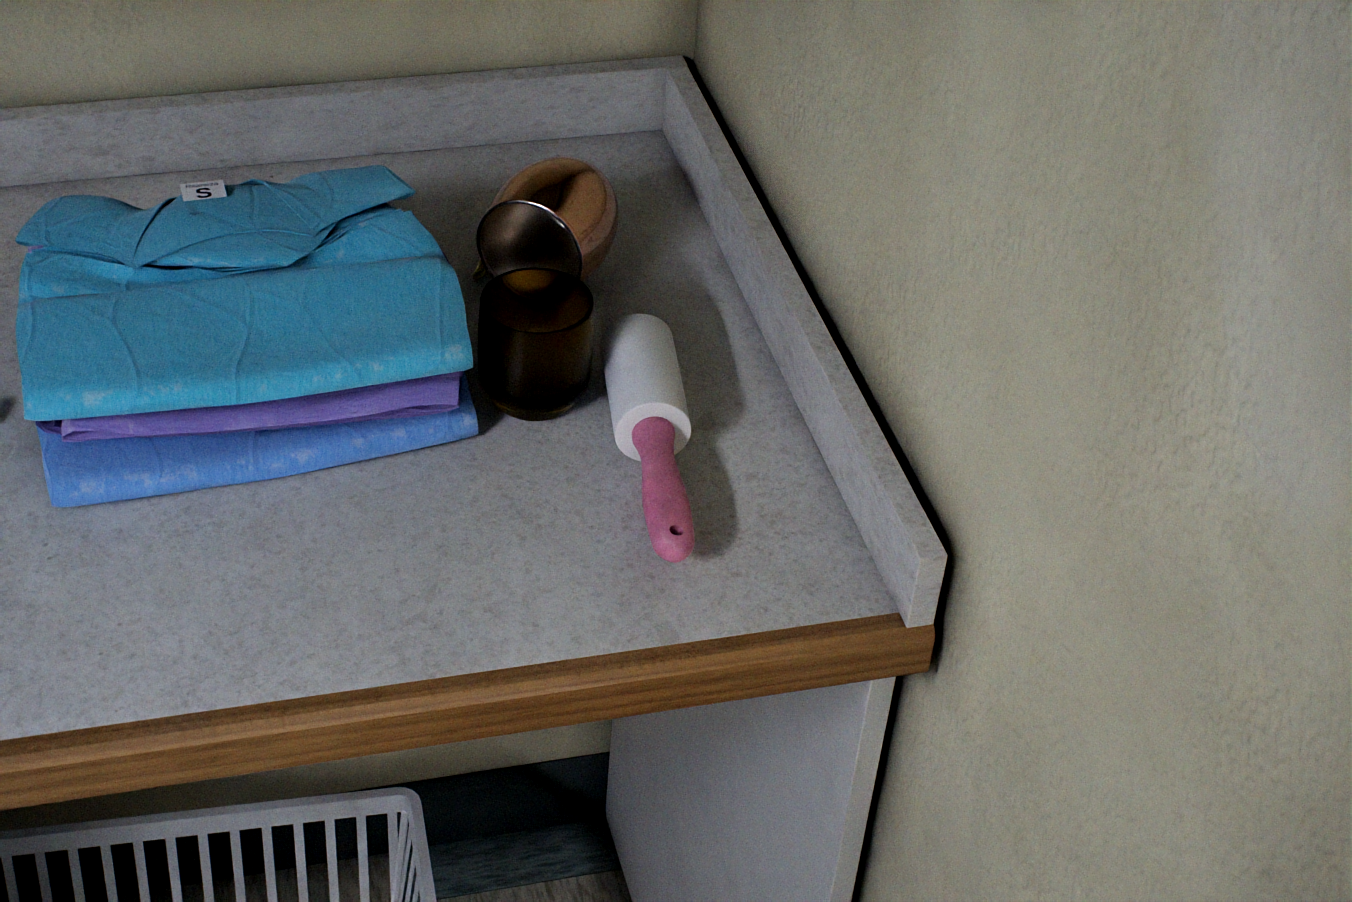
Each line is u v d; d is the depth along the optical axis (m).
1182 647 1.004
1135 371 1.019
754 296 1.531
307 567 1.310
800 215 1.497
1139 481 1.028
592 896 2.234
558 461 1.402
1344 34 0.815
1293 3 0.847
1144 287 1.000
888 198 1.321
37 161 1.614
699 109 1.650
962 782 1.311
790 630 1.289
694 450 1.418
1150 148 0.978
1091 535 1.088
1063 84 1.060
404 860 2.013
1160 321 0.988
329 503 1.358
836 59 1.385
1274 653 0.920
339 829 2.228
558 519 1.357
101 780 1.201
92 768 1.193
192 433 1.349
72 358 1.310
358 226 1.434
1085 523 1.093
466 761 2.213
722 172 1.580
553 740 2.225
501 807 2.270
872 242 1.358
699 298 1.555
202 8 1.588
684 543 1.298
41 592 1.281
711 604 1.303
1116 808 1.096
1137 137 0.989
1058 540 1.129
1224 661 0.965
